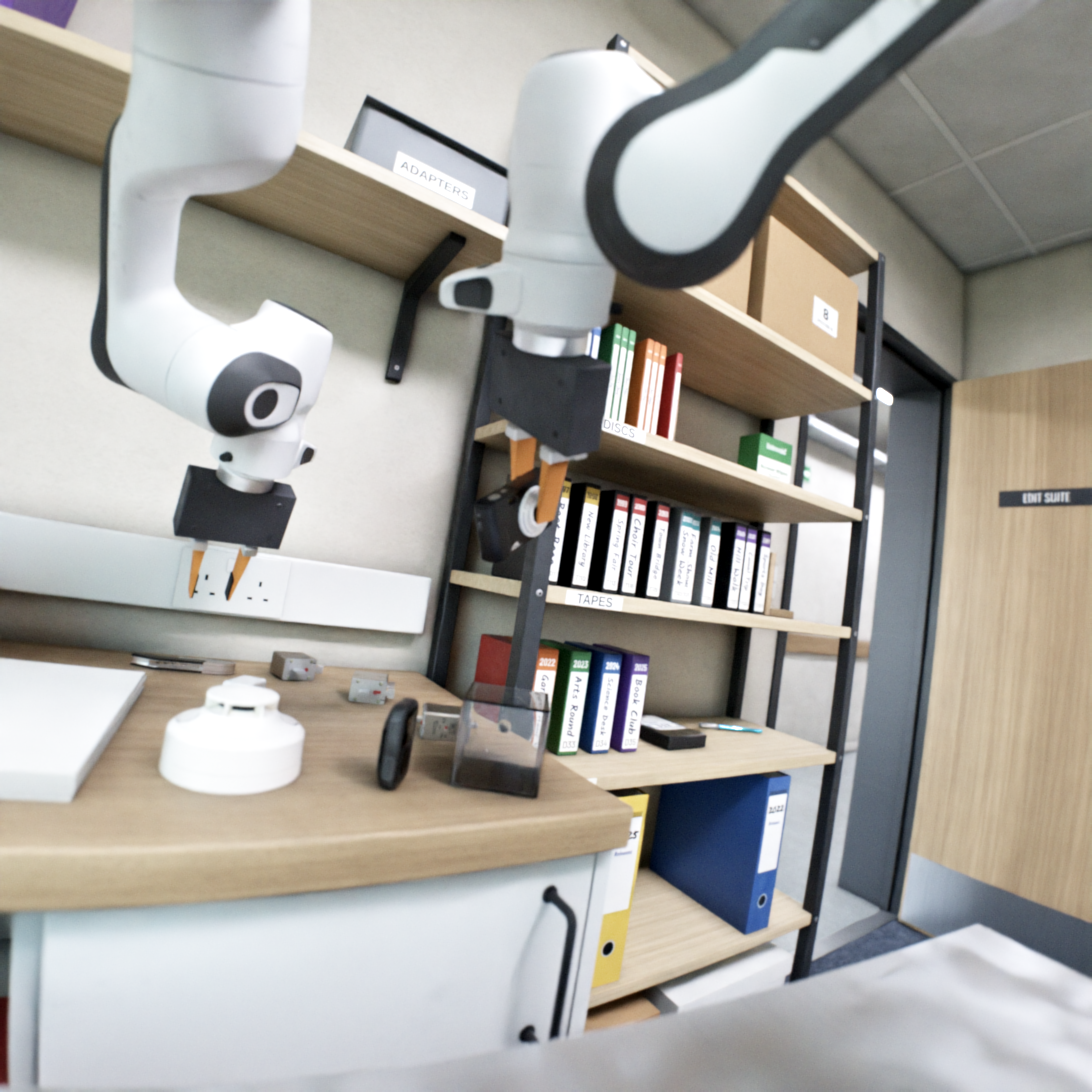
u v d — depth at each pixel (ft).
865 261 4.135
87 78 1.848
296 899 1.176
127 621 2.465
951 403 7.092
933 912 5.942
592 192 1.002
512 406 1.635
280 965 1.151
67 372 2.345
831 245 4.029
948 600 6.572
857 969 1.161
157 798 1.172
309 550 2.907
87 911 0.966
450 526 3.332
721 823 3.591
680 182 0.902
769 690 4.921
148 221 1.415
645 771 2.796
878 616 7.414
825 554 14.488
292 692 2.262
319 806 1.297
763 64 0.839
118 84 1.876
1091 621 5.333
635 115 0.917
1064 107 4.625
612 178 0.943
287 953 1.160
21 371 2.250
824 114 0.853
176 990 1.039
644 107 0.911
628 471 3.465
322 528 2.944
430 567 3.262
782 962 3.490
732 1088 0.808
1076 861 4.977
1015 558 6.047
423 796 1.463
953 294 7.222
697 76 0.877
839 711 3.751
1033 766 5.498
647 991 3.158
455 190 2.632
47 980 0.918
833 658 14.684
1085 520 5.536
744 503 3.918
